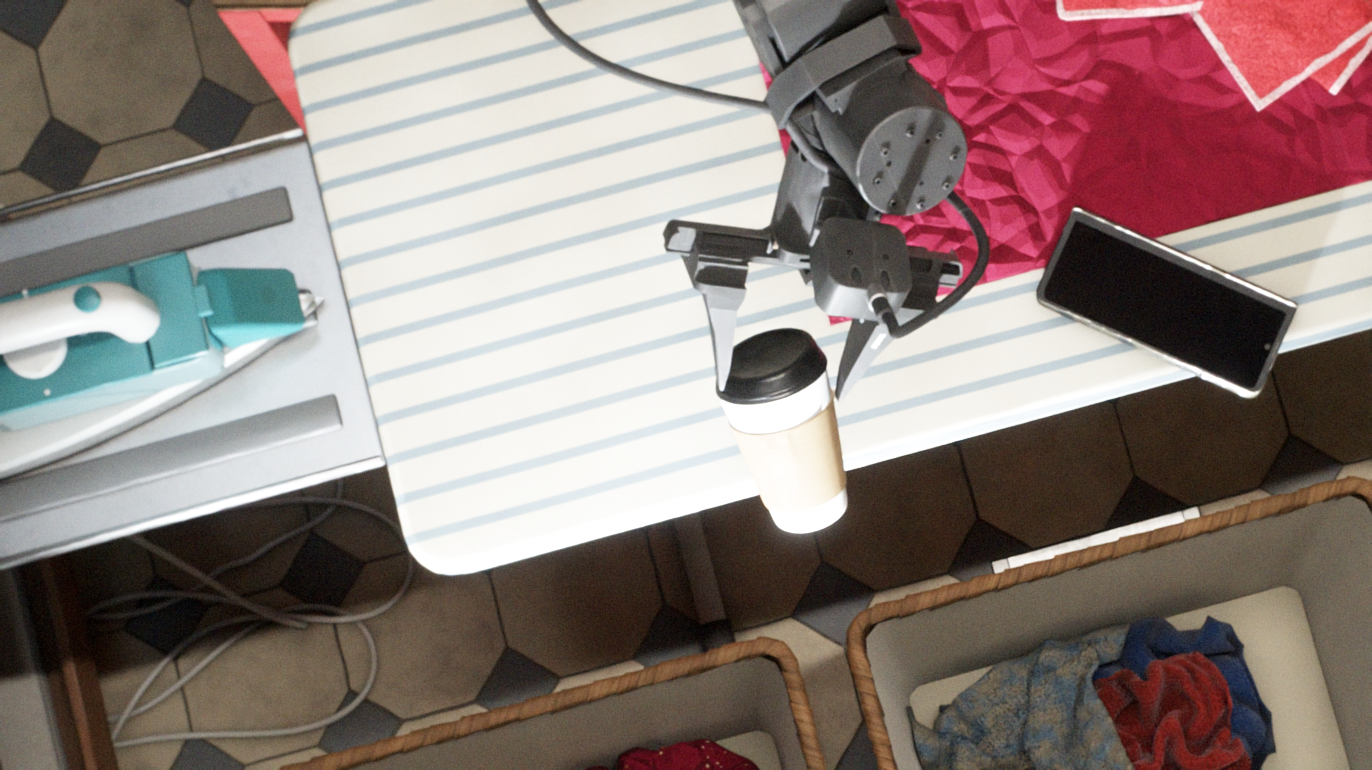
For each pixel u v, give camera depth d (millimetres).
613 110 1912
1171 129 1909
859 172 1536
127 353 1829
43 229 1924
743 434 1699
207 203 1927
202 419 1907
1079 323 1893
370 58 1917
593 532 1879
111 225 1925
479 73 1916
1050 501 2767
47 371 1823
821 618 2752
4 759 2533
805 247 1627
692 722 2621
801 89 1555
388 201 1904
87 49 2829
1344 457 2773
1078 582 2495
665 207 1903
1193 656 2638
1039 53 1916
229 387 1910
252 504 2759
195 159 1912
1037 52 1916
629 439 1882
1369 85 1913
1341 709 2701
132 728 2738
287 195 1923
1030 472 2771
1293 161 1906
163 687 2743
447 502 1877
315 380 1910
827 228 1572
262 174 1929
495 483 1878
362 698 2737
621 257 1899
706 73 1916
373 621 2752
